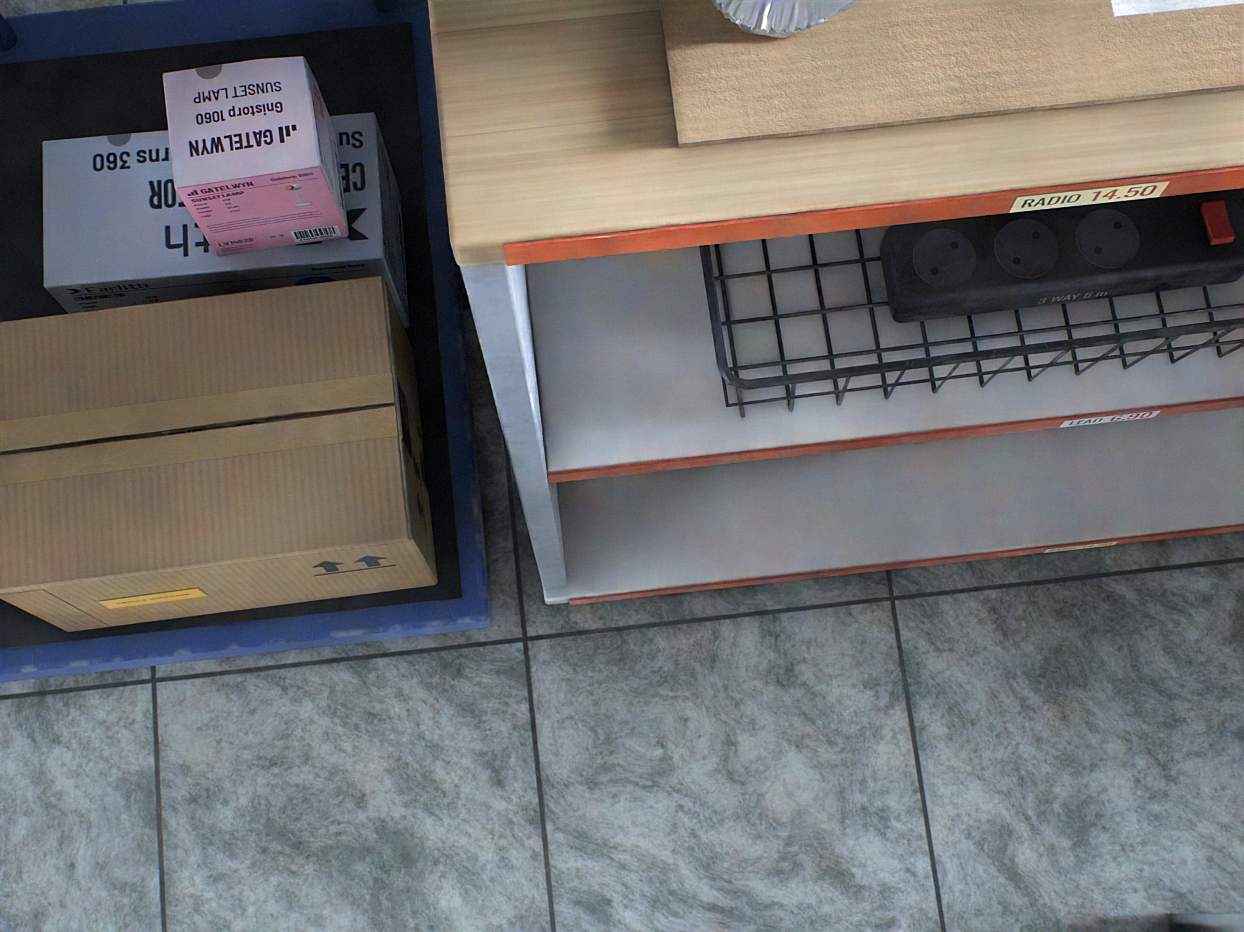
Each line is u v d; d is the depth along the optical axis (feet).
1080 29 2.175
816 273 3.478
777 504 4.645
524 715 4.959
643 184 2.139
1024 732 4.941
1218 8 2.182
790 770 4.916
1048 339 3.449
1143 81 2.156
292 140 3.801
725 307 3.460
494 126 2.160
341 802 4.898
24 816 4.891
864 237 3.507
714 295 3.095
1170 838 4.863
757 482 4.661
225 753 4.935
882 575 5.060
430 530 4.471
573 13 2.200
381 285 4.082
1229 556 5.071
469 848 4.864
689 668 4.992
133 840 4.873
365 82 4.867
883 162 2.145
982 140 2.152
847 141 2.153
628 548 4.615
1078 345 3.069
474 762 4.925
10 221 4.762
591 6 2.202
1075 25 2.177
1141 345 3.445
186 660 4.560
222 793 4.906
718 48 2.170
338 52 4.891
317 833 4.876
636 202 2.133
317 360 4.035
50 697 4.978
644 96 2.170
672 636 5.016
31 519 3.939
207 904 4.827
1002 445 4.685
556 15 2.199
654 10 2.201
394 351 4.098
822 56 2.167
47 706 4.971
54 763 4.929
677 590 4.606
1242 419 4.701
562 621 5.029
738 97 2.153
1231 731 4.939
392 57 4.886
